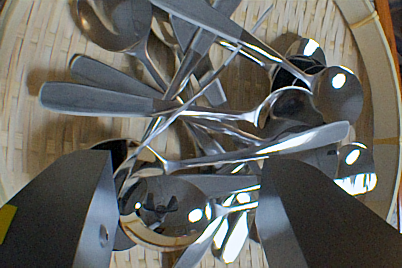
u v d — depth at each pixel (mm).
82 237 55
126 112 149
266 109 211
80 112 135
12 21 98
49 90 124
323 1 278
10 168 110
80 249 52
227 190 188
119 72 158
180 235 160
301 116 229
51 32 135
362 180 236
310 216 76
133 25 169
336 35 288
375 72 292
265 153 191
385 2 384
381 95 292
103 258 69
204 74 182
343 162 265
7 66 112
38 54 129
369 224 76
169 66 195
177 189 160
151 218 152
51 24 135
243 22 236
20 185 113
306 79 225
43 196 60
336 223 75
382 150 287
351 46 296
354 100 256
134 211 150
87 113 137
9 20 92
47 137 132
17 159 115
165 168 164
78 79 147
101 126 160
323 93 242
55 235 51
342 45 292
